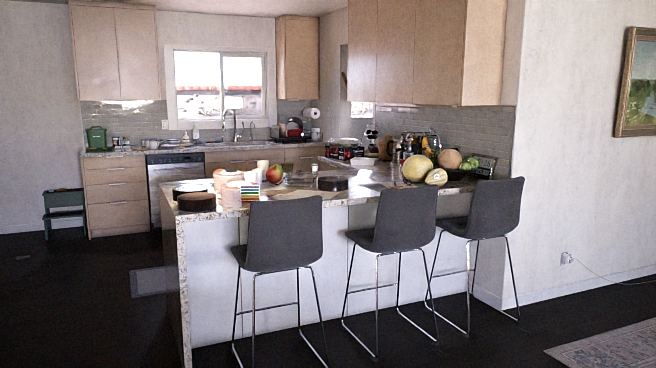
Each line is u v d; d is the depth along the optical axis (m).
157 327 3.081
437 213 3.394
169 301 3.129
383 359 2.713
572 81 3.222
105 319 3.189
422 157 3.148
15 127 4.988
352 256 2.946
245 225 2.821
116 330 3.042
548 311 3.310
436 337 2.957
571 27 3.131
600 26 3.238
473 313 3.279
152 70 5.126
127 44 4.983
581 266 3.608
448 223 3.101
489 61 3.092
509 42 3.081
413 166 3.132
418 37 3.436
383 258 3.272
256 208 2.253
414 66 3.509
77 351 2.795
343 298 3.196
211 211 2.427
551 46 3.089
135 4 4.947
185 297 2.432
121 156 4.873
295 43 5.719
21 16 4.838
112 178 4.896
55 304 3.414
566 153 3.323
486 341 2.910
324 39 5.725
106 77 4.958
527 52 3.016
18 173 5.073
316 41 5.822
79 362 2.681
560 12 3.068
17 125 4.992
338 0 4.757
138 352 2.785
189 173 5.204
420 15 3.394
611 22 3.274
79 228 5.323
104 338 2.943
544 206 3.328
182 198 2.439
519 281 3.360
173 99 5.562
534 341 2.910
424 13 3.349
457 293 3.606
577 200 3.457
